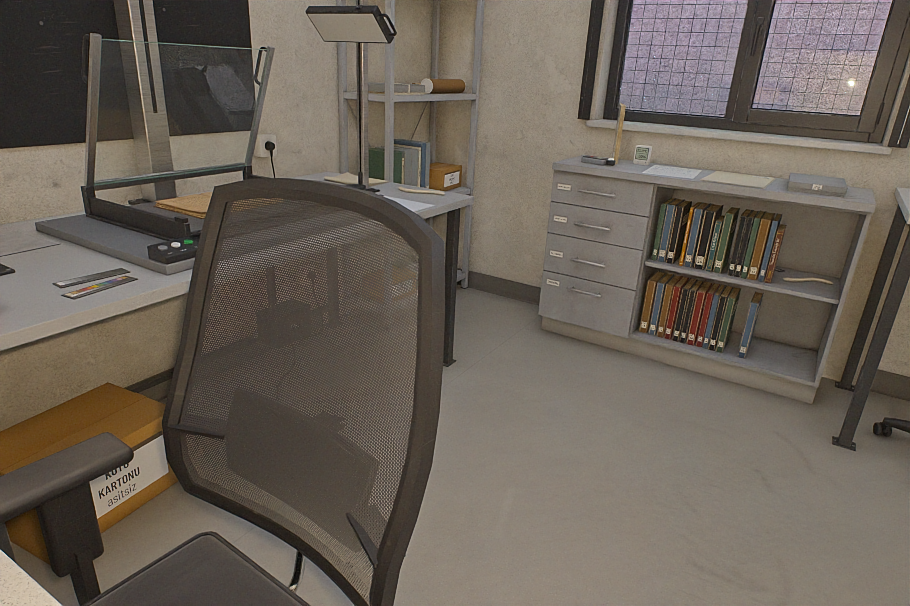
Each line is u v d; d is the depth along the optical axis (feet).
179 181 7.076
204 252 2.921
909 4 7.472
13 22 5.314
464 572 5.156
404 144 9.760
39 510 2.804
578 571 5.226
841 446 7.217
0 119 5.401
